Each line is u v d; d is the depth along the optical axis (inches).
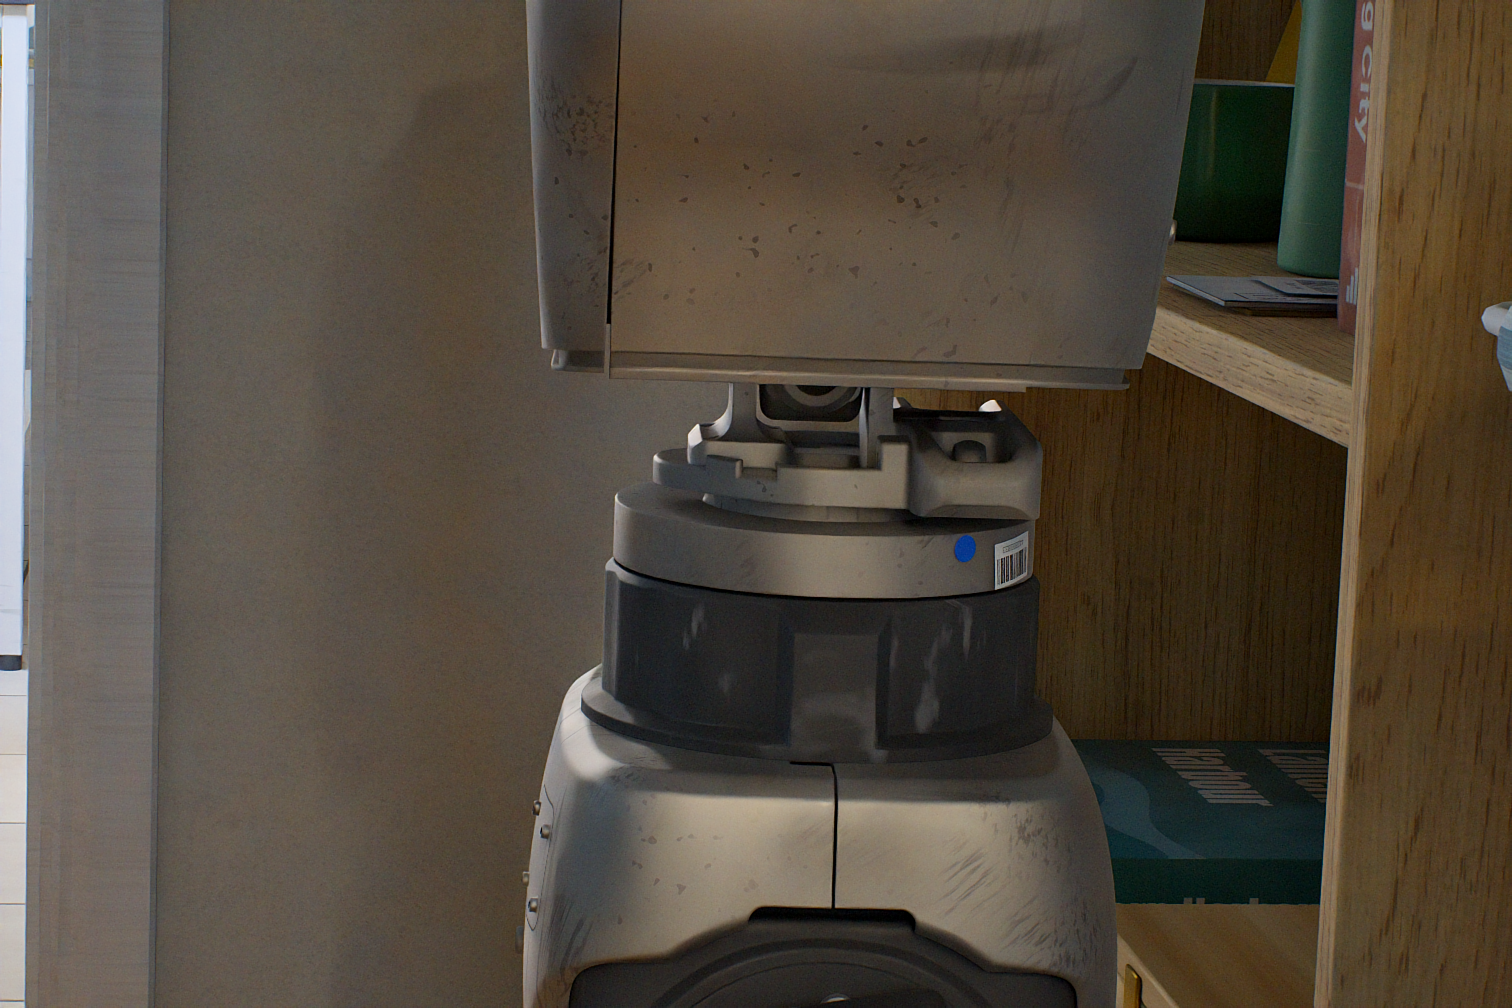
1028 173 26.50
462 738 100.31
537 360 99.05
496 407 99.10
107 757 98.47
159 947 100.12
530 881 29.56
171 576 98.68
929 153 26.37
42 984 99.87
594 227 26.78
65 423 97.31
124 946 99.28
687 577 28.77
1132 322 27.40
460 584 99.68
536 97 26.79
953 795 27.85
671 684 28.89
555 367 27.71
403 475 99.06
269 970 100.59
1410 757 46.07
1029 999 28.17
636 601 29.14
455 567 99.60
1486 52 44.87
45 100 98.30
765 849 27.71
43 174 98.58
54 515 98.06
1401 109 44.84
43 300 99.06
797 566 28.39
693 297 26.91
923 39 25.85
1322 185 62.77
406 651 99.77
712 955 28.00
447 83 97.67
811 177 26.49
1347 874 46.20
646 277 26.84
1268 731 82.08
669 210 26.62
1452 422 45.50
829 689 28.29
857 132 26.25
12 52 179.72
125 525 97.62
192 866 99.91
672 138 26.26
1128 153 26.60
